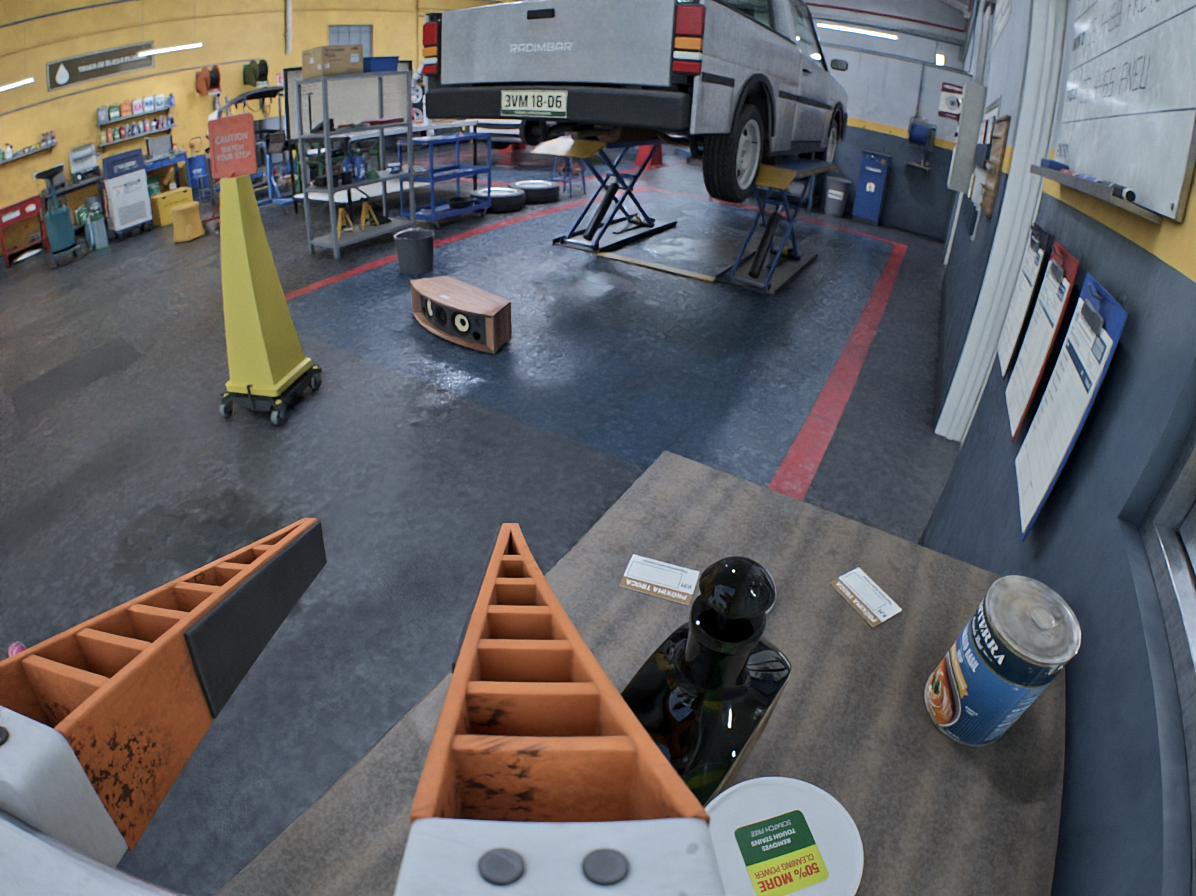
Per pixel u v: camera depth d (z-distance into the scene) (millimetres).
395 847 298
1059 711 374
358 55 3718
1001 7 2466
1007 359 1099
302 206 6151
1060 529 602
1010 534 819
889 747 369
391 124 4238
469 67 2658
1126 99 525
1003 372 1110
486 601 101
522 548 128
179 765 70
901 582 517
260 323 2138
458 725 67
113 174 5117
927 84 5824
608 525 576
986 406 1369
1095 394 537
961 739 362
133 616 82
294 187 5782
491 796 63
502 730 75
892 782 344
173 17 6341
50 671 58
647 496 617
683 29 2049
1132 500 430
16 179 5229
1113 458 496
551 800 64
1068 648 309
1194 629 286
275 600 114
